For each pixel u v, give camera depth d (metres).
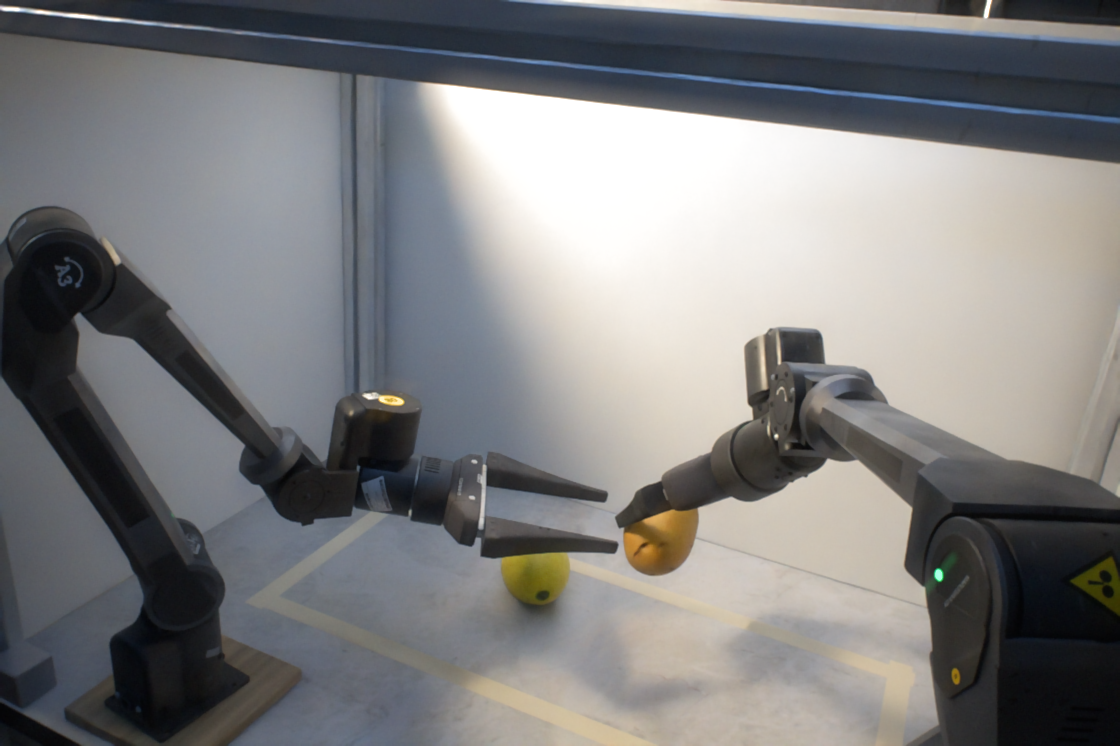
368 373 1.232
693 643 0.939
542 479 0.901
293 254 1.098
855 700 0.876
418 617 0.946
